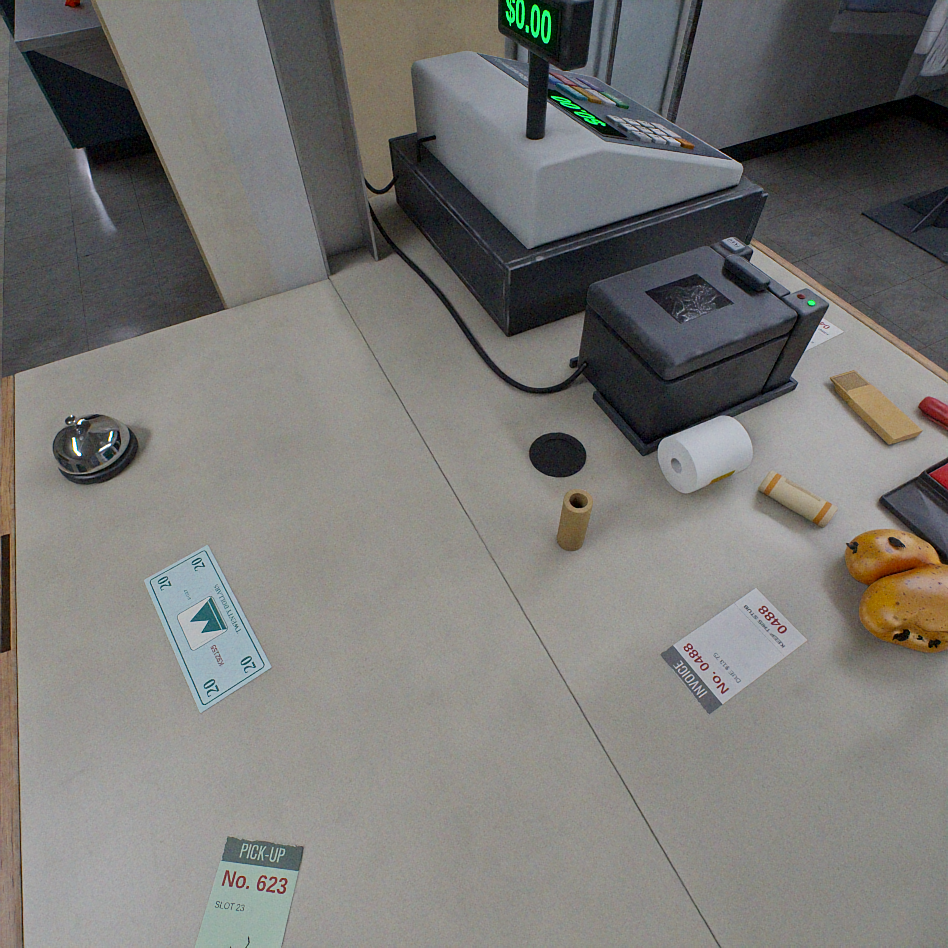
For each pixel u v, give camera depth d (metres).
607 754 0.467
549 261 0.710
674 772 0.457
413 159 0.866
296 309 0.825
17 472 0.659
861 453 0.642
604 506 0.610
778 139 2.941
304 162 0.786
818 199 2.707
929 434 0.656
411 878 0.420
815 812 0.437
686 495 0.615
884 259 2.408
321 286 0.856
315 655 0.522
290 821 0.444
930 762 0.455
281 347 0.776
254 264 0.806
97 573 0.578
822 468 0.631
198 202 0.718
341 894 0.415
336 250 0.899
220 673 0.513
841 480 0.621
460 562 0.575
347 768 0.465
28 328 2.286
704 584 0.553
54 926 0.407
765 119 2.813
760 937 0.394
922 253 2.428
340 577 0.568
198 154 0.681
